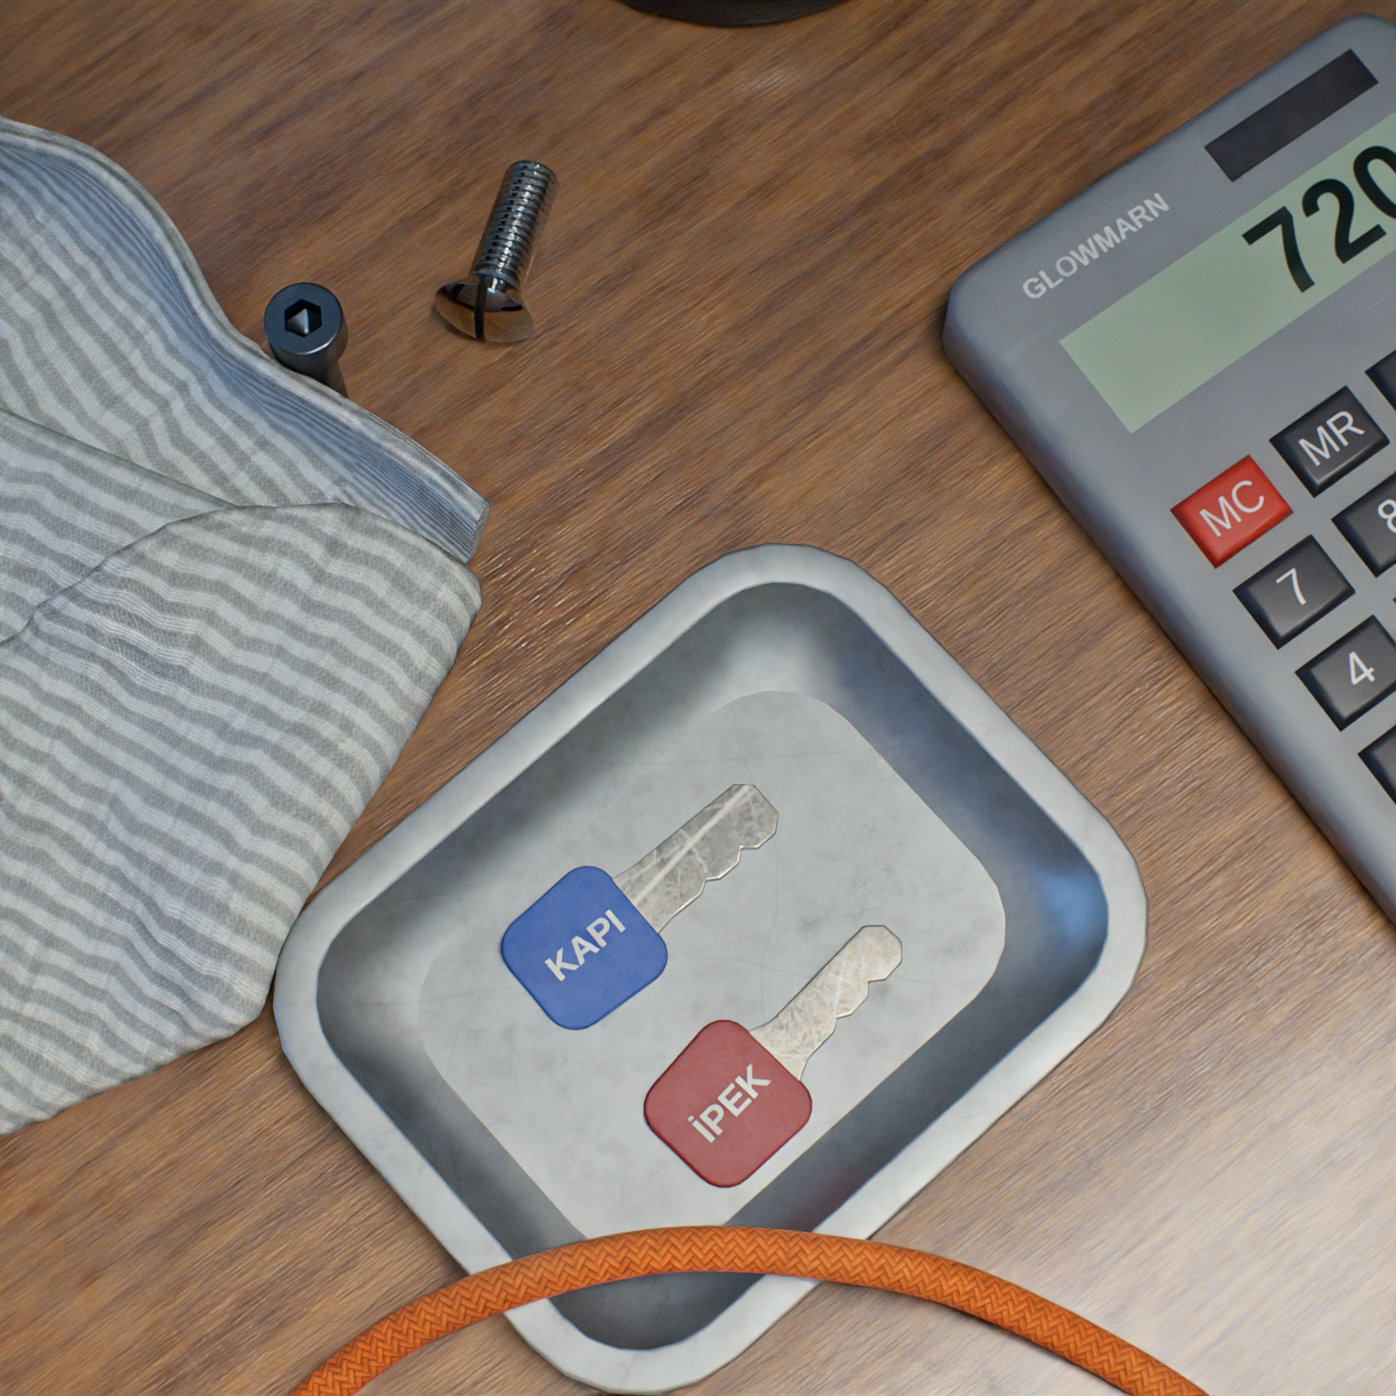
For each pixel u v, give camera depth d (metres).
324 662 0.490
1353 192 0.514
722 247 0.531
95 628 0.493
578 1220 0.481
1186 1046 0.492
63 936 0.490
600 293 0.529
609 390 0.524
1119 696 0.509
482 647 0.511
